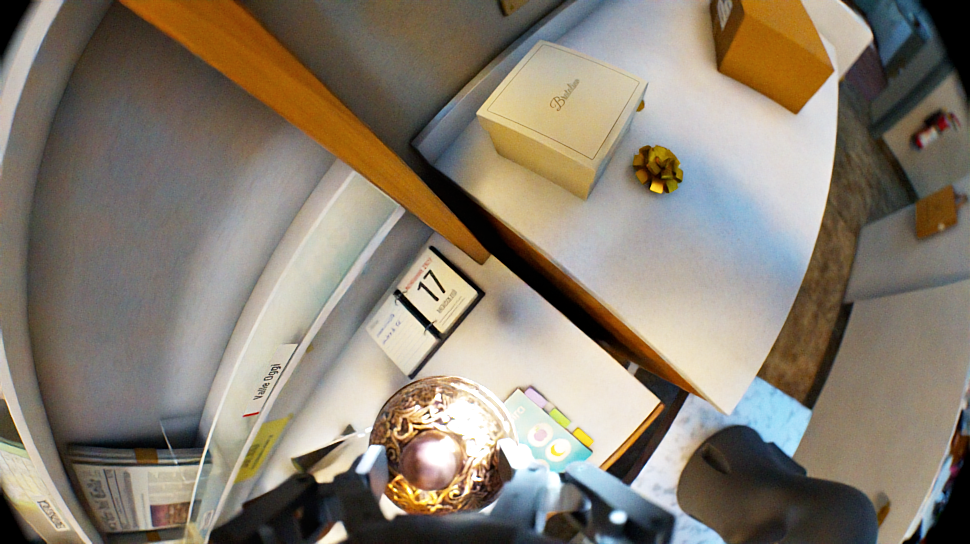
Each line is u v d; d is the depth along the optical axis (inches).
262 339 9.90
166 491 7.72
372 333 18.91
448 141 14.88
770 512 7.73
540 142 10.33
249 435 9.61
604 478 3.48
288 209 9.80
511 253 25.85
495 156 14.47
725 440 15.70
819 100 9.12
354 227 9.34
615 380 15.67
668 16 13.06
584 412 15.83
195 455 9.48
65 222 2.32
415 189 8.68
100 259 3.86
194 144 5.31
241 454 9.74
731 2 8.18
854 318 23.84
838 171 31.72
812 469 18.57
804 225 9.50
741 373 9.85
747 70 10.08
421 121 13.32
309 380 19.10
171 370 8.12
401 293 18.29
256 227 9.01
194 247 7.09
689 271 11.32
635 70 13.22
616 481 3.31
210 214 7.06
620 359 42.83
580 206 13.04
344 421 19.65
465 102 13.61
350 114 5.22
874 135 24.15
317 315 9.25
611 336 21.57
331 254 9.44
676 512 16.57
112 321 4.82
